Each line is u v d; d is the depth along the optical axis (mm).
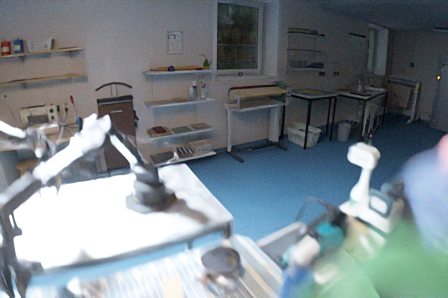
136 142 2895
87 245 643
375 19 4707
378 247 95
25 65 2117
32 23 2049
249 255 693
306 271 463
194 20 3013
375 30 5878
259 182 2850
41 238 628
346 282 108
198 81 3258
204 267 574
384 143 4025
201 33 3108
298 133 3962
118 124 2728
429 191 135
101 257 620
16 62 2053
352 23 4705
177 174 1132
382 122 5054
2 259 307
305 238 655
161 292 544
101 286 535
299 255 433
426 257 71
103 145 598
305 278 459
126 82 2774
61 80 2373
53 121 2110
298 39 3997
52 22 2166
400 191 735
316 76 4444
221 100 3512
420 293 68
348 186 2695
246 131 3883
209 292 555
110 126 623
